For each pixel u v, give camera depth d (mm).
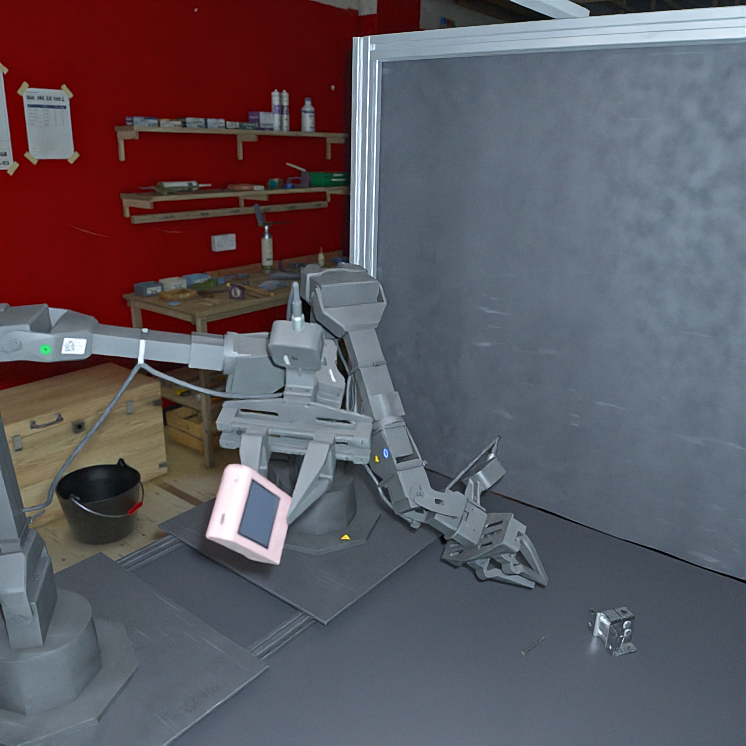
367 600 993
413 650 896
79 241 3206
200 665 823
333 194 4552
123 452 3076
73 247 3188
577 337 1133
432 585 1031
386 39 1169
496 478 898
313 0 4028
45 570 769
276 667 860
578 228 1087
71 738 713
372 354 909
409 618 957
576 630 939
